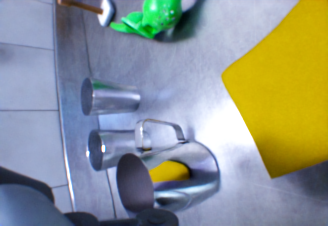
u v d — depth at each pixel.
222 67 0.246
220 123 0.250
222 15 0.243
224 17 0.241
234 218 0.235
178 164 0.212
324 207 0.162
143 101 0.378
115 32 0.461
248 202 0.222
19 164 0.397
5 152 0.386
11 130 0.410
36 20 0.542
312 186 0.171
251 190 0.219
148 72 0.364
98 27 0.540
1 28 0.462
